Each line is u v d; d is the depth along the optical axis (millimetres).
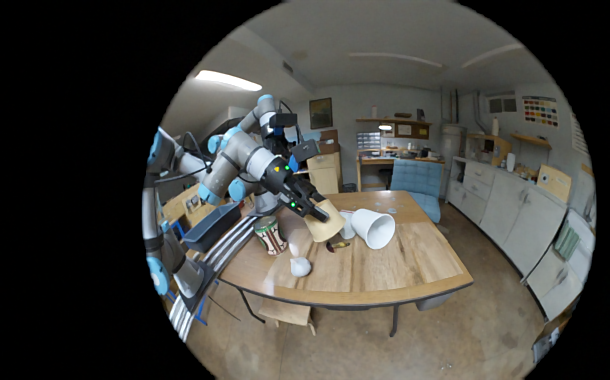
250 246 340
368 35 519
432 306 700
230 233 364
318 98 1838
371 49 777
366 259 319
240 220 495
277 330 553
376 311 777
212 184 126
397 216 499
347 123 2152
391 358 467
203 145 1574
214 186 131
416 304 782
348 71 1299
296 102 1808
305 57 742
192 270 114
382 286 250
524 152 839
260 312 489
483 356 283
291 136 2147
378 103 1985
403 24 313
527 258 618
